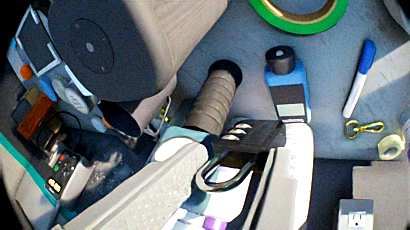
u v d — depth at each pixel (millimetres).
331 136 306
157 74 105
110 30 88
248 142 120
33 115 517
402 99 190
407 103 188
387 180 269
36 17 260
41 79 505
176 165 95
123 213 61
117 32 88
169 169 90
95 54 106
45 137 653
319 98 258
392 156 255
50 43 325
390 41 147
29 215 451
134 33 87
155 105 264
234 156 121
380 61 173
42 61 404
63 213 432
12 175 578
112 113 283
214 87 234
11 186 557
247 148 115
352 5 143
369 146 287
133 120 301
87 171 498
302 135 289
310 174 260
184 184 100
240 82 273
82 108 428
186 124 204
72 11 81
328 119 281
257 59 248
